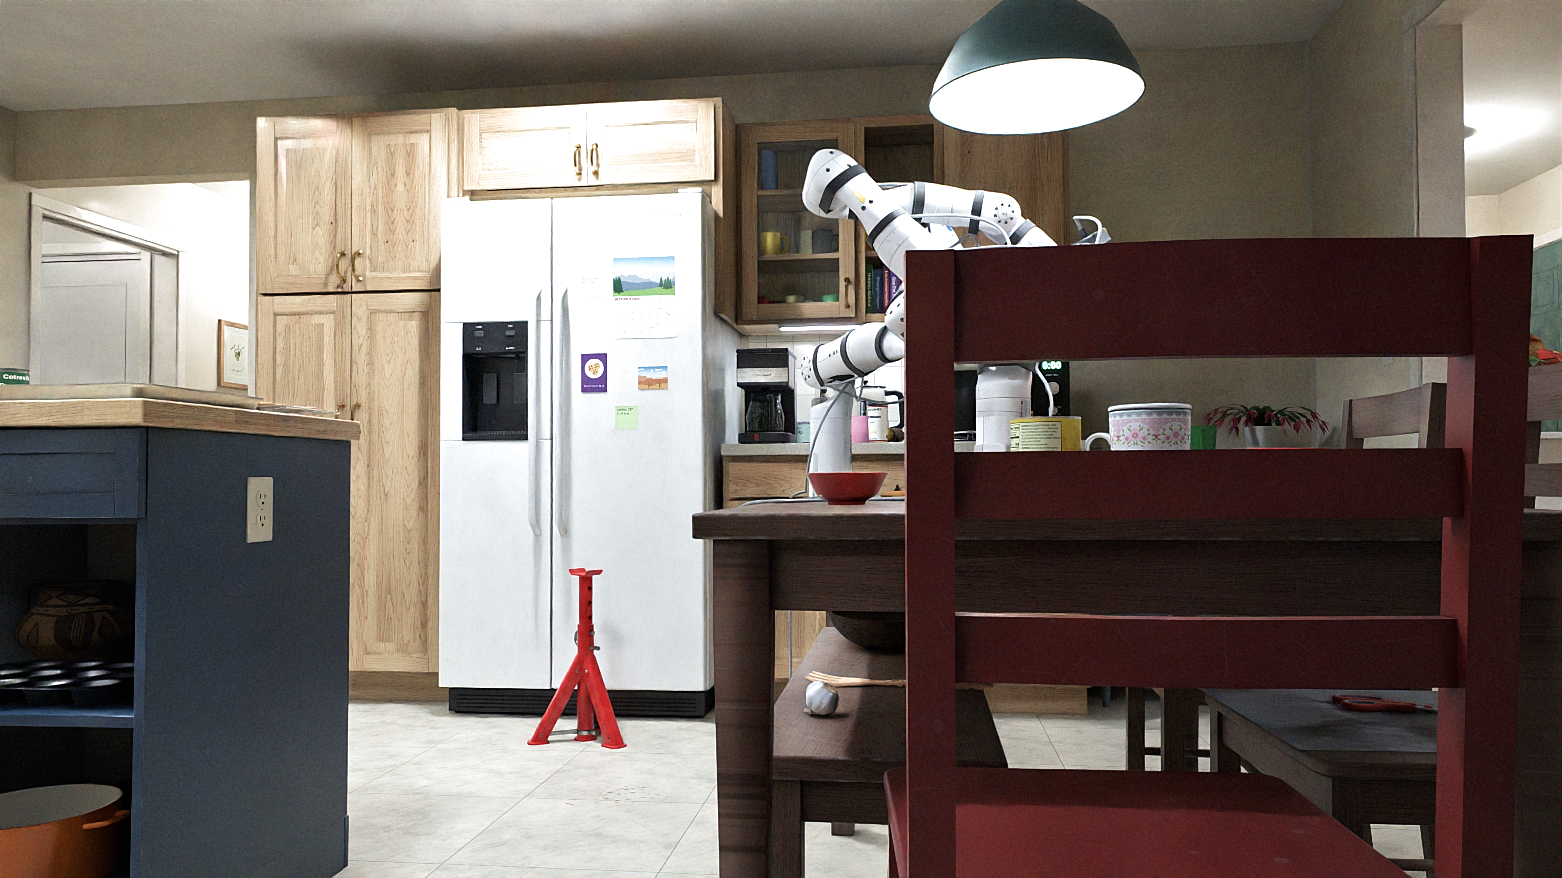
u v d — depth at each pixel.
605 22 3.822
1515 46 4.113
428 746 3.175
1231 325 0.727
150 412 1.600
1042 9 1.712
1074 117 1.984
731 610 1.148
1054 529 1.088
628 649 3.485
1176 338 0.730
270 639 1.930
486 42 3.991
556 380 3.481
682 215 3.508
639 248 3.524
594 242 3.544
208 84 4.407
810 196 1.918
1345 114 3.705
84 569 2.256
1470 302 0.730
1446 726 0.766
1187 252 0.731
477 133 3.811
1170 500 0.742
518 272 3.575
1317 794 1.291
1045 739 3.213
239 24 3.836
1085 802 1.083
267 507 1.916
